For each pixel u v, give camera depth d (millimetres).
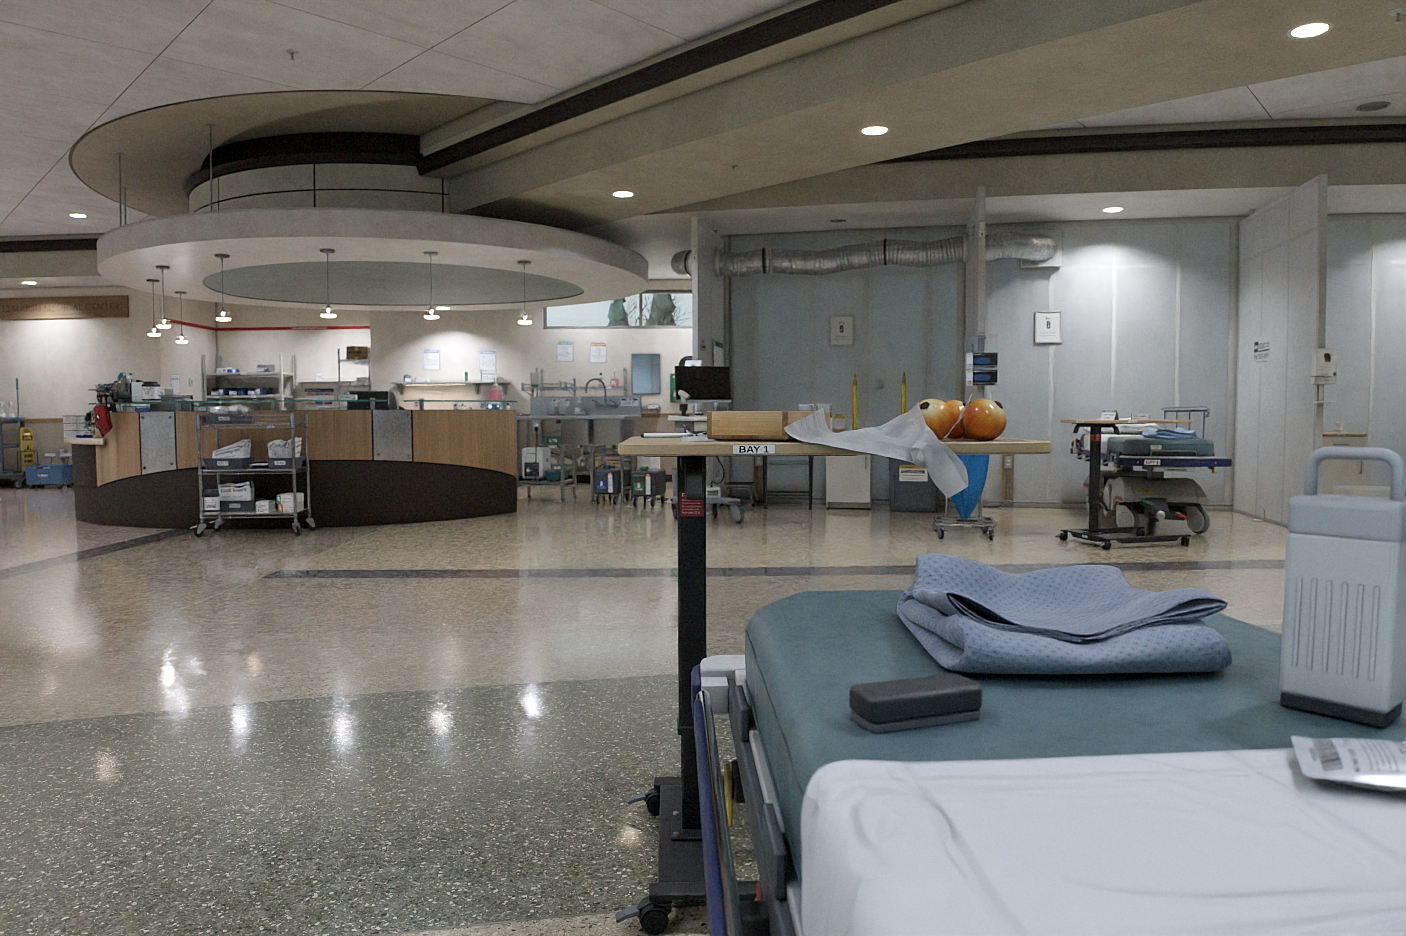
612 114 6476
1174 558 5601
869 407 9060
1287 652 761
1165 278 8330
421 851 1858
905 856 510
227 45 5576
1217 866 492
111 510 7510
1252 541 6309
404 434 7624
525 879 1748
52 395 12144
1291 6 3864
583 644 3593
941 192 7682
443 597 4527
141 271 8389
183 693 2911
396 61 5941
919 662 937
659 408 12263
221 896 1657
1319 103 6586
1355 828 530
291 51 5699
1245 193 7291
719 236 9339
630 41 5686
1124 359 8465
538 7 5178
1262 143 7033
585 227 8848
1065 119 5538
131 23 5182
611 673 3185
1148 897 463
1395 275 7851
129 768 2267
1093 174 7382
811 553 5942
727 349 9361
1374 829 527
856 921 476
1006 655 851
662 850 1714
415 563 5579
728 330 9328
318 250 7544
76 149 7603
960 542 6405
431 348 12253
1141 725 735
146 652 3419
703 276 8398
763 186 7280
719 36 5535
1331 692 733
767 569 5334
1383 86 6170
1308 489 764
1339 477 7659
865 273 8984
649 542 6493
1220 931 428
